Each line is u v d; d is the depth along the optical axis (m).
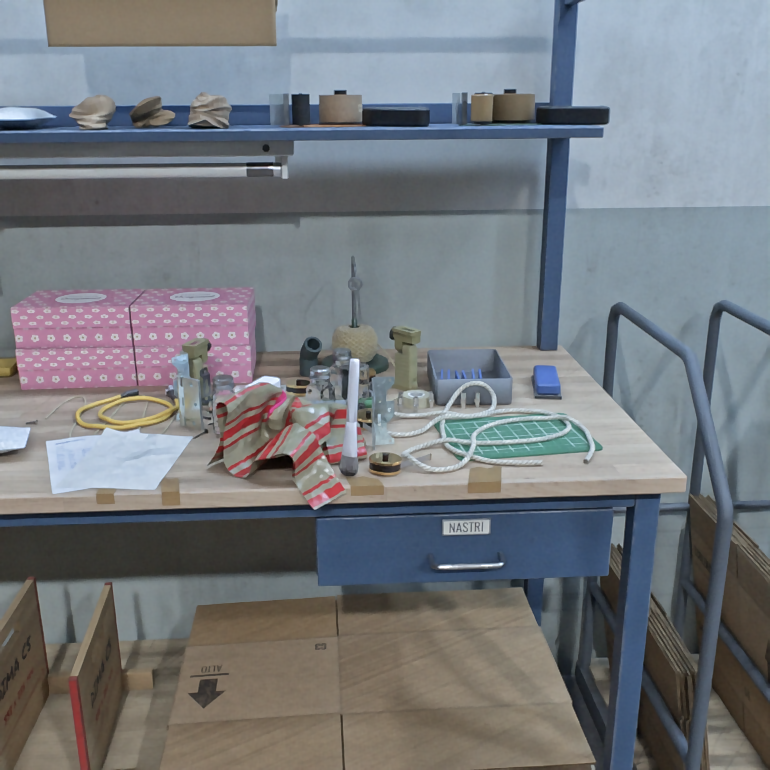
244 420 1.343
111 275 1.907
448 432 1.473
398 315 1.973
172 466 1.351
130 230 1.879
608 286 1.980
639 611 1.421
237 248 1.905
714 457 1.446
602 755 2.025
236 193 1.868
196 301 1.709
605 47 1.820
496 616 2.016
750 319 1.779
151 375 1.720
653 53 1.829
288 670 1.835
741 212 1.945
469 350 1.779
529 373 1.790
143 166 1.648
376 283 1.947
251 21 1.546
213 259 1.909
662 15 1.807
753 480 2.156
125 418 1.554
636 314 1.793
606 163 1.894
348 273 1.936
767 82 1.861
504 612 2.032
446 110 1.806
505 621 1.997
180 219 1.878
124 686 1.968
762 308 2.018
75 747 1.802
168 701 1.937
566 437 1.449
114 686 1.891
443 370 1.791
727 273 1.987
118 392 1.691
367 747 1.614
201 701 1.750
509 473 1.318
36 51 1.758
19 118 1.560
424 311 1.973
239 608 2.065
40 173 1.638
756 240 1.967
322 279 1.937
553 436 1.437
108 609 1.860
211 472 1.328
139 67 1.779
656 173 1.907
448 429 1.487
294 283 1.936
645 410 2.081
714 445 1.456
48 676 1.951
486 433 1.468
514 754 1.593
